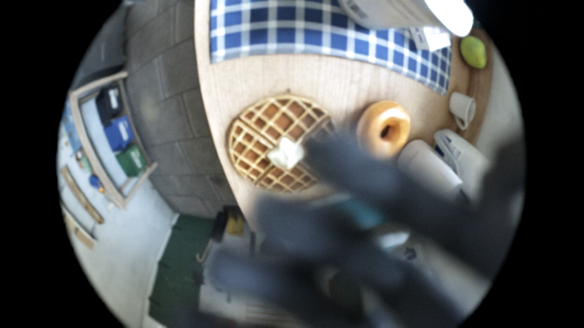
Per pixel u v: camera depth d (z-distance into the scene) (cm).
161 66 66.1
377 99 17.7
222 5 8.3
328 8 9.8
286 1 9.2
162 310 51.2
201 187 151.9
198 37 10.9
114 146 72.5
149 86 73.1
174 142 113.0
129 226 84.9
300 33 12.2
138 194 114.4
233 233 162.3
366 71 15.3
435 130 20.5
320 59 14.6
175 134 107.9
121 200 64.3
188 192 157.7
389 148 19.1
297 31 12.0
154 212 140.6
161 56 60.4
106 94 36.6
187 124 103.9
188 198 164.5
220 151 22.1
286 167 19.5
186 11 41.5
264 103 16.9
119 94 54.3
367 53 13.3
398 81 15.6
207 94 16.3
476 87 9.3
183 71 75.1
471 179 11.5
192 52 67.4
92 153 31.3
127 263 57.0
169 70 70.9
